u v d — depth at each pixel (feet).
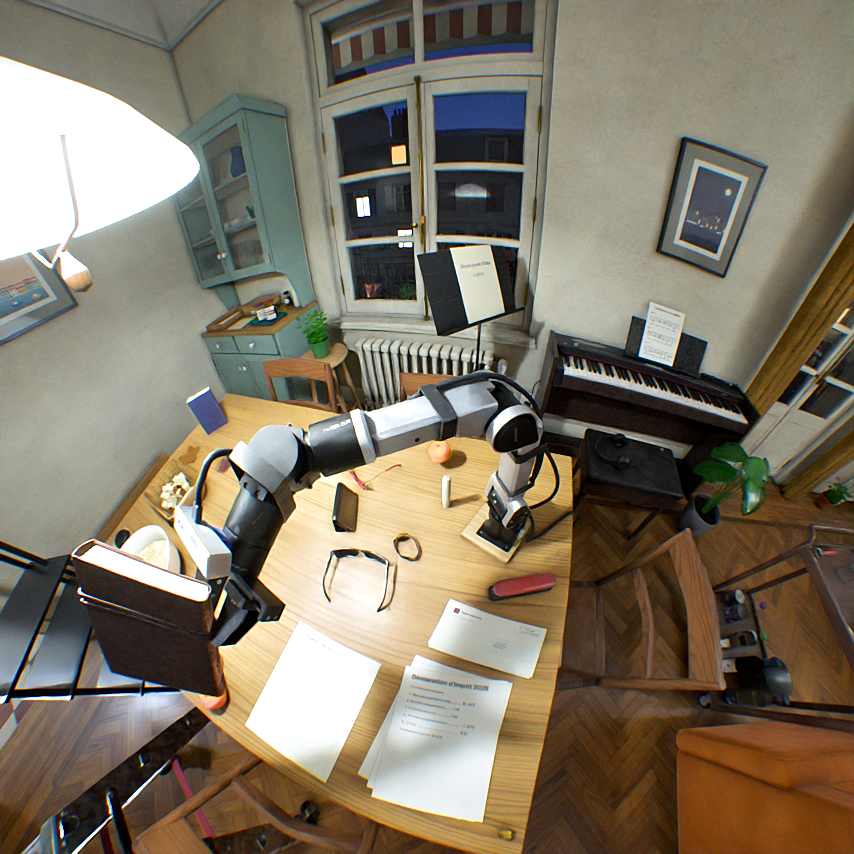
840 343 2.039
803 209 1.332
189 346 4.626
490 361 4.808
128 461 3.480
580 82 1.579
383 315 5.414
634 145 1.925
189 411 4.992
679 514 4.322
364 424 0.873
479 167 2.978
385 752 0.964
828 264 1.392
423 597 1.788
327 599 1.744
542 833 1.219
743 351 3.105
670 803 1.126
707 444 4.273
